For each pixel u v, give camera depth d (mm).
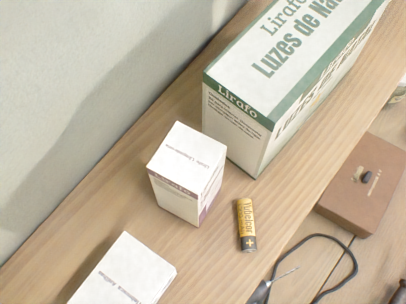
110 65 368
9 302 401
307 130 467
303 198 439
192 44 481
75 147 401
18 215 389
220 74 340
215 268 413
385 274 841
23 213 394
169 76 481
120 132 462
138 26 368
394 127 957
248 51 349
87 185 443
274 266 841
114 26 339
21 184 363
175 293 404
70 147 394
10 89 285
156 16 382
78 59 326
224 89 340
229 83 338
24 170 354
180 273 411
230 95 341
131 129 466
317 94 404
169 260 415
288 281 835
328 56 347
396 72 494
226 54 347
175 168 333
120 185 443
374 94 483
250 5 528
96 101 384
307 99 374
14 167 340
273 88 336
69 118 364
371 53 503
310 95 373
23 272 411
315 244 861
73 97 350
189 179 329
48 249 419
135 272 372
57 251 418
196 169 332
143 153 456
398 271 843
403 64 498
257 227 428
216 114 386
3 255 410
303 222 878
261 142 366
